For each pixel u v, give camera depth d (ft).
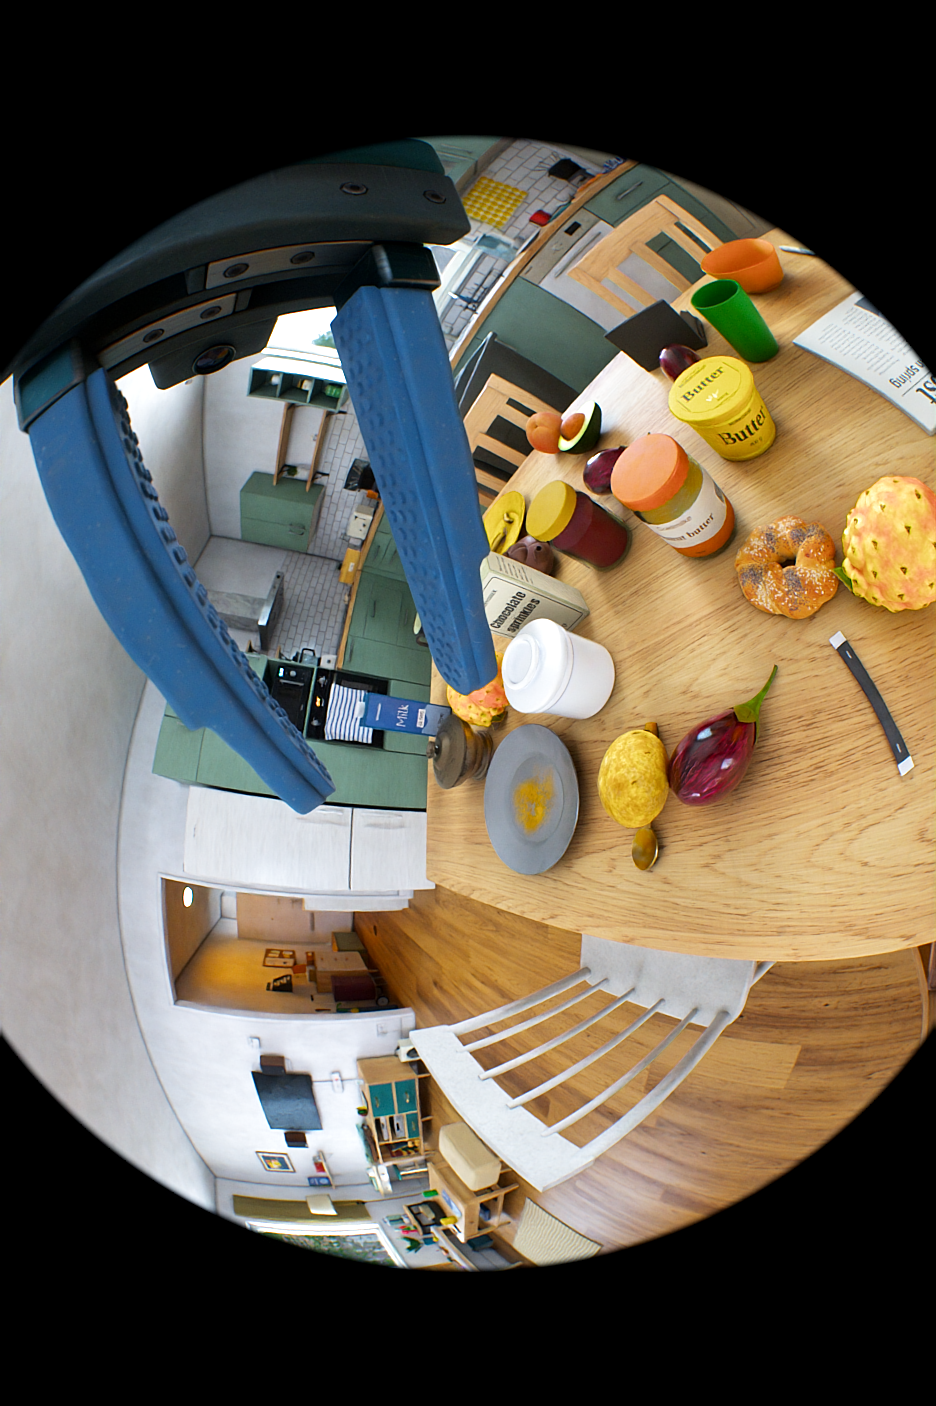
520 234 1.759
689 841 0.757
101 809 4.734
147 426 3.174
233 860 5.526
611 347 3.308
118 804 5.611
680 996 1.189
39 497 1.381
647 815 0.692
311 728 7.427
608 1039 2.545
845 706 0.429
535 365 2.648
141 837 5.812
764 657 0.643
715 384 0.484
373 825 7.269
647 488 0.647
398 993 8.923
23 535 1.362
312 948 14.528
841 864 0.359
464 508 0.197
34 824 2.210
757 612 0.664
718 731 0.621
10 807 1.631
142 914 5.023
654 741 0.761
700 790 0.621
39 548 1.836
